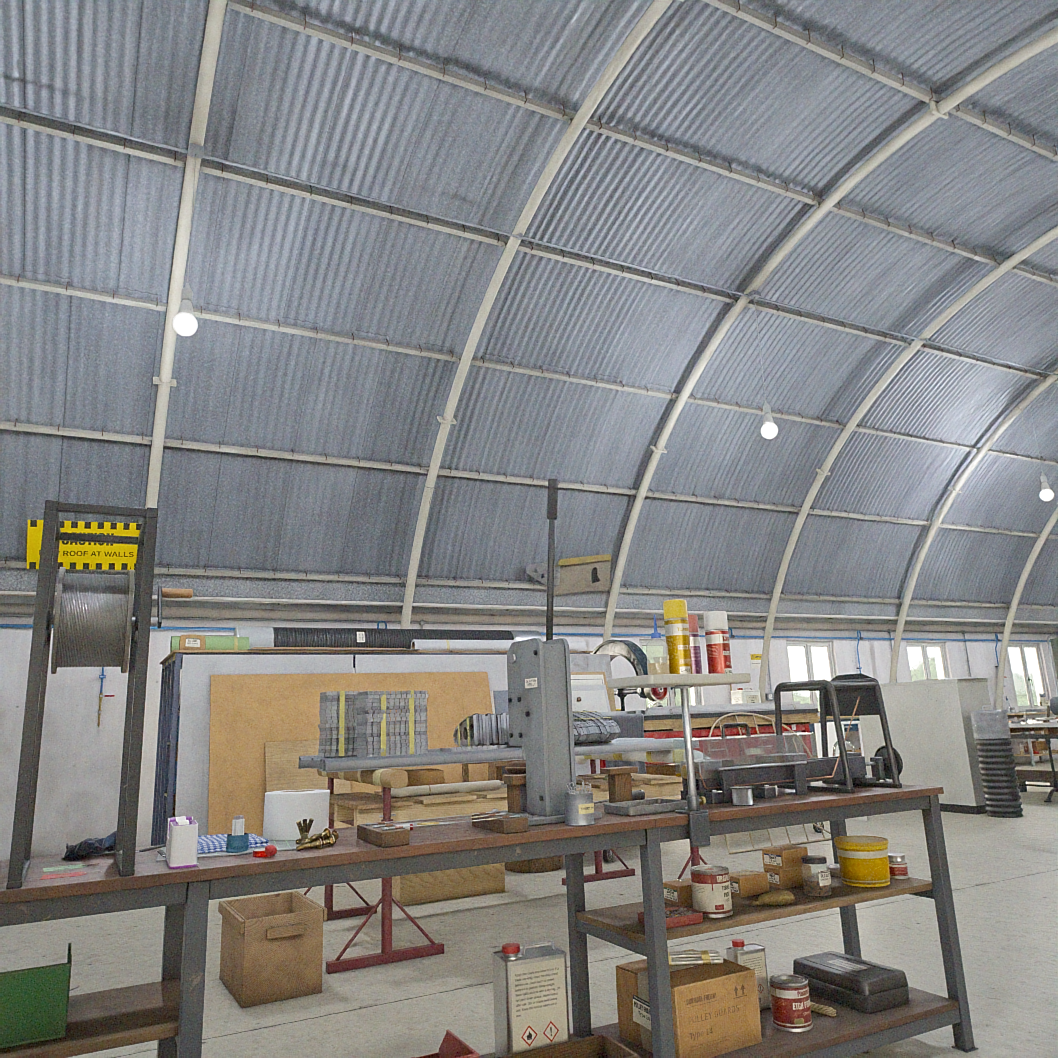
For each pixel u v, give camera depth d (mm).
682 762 2515
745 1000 2237
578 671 7799
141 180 5835
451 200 6533
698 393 8872
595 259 7302
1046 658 14083
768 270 7627
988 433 10908
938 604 12143
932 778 7931
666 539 9779
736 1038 2200
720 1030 2178
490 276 7166
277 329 6839
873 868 2579
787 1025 2305
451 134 6055
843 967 2565
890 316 8795
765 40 5629
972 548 12206
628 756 4986
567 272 7347
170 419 7026
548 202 6730
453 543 8620
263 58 5349
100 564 7141
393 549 8358
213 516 7515
